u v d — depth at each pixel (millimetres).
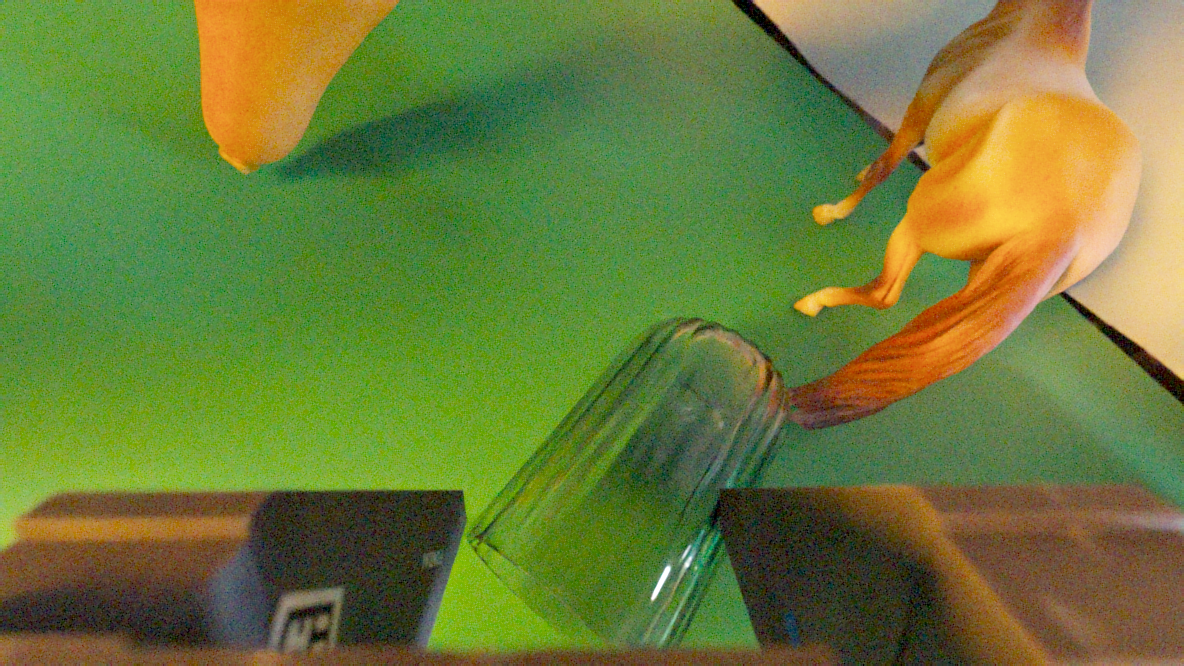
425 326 207
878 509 64
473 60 281
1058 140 149
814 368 247
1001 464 249
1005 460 251
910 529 57
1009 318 147
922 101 222
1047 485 57
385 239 220
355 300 204
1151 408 294
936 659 54
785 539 94
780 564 97
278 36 165
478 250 229
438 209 233
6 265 179
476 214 237
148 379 174
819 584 80
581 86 293
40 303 176
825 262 280
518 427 198
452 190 239
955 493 56
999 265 152
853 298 220
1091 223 147
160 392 173
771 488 101
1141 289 297
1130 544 51
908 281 290
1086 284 312
